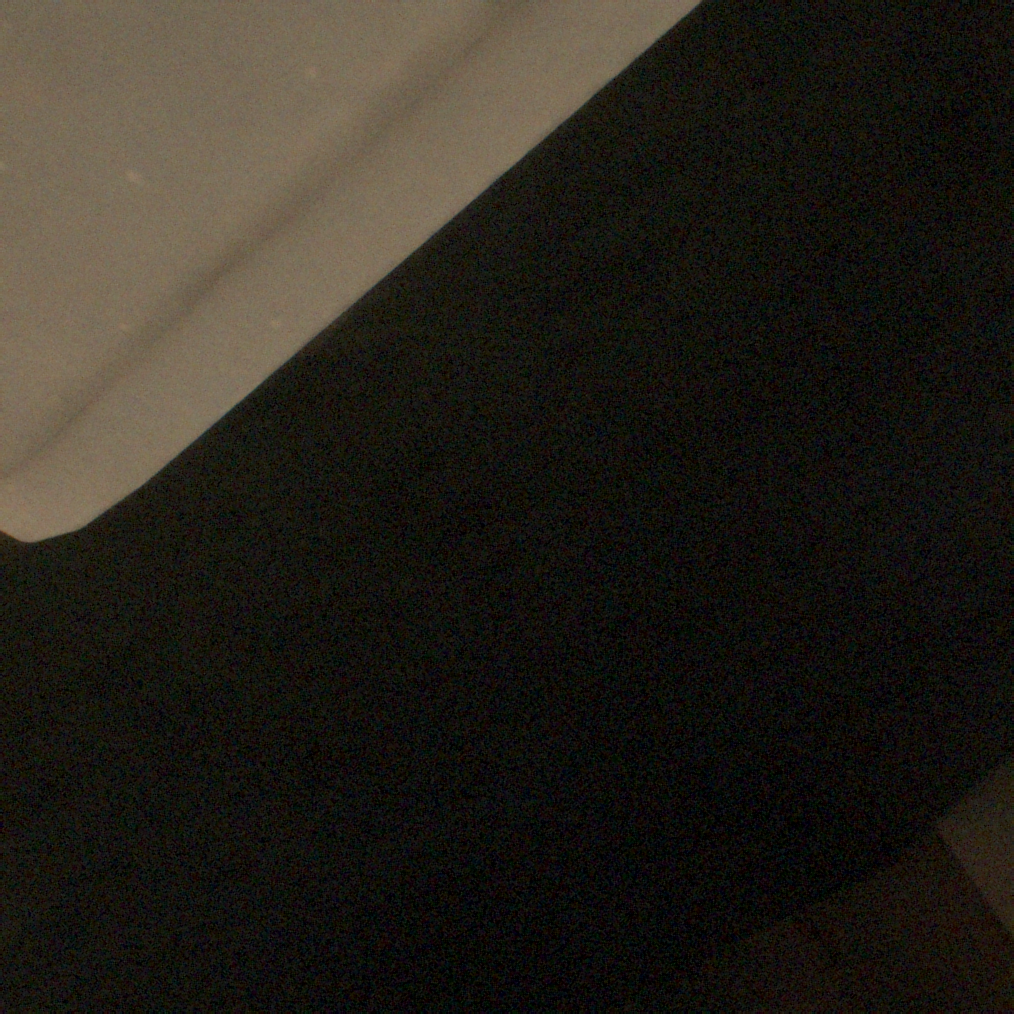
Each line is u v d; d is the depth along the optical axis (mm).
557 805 482
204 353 55
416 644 352
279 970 471
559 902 562
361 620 331
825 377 350
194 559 283
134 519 265
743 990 878
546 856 515
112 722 313
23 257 52
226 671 320
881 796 677
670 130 256
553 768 455
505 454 308
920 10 264
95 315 53
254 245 51
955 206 320
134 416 58
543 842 502
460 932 531
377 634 339
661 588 395
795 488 388
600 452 326
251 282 53
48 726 302
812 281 315
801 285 314
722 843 609
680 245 282
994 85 293
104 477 60
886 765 641
